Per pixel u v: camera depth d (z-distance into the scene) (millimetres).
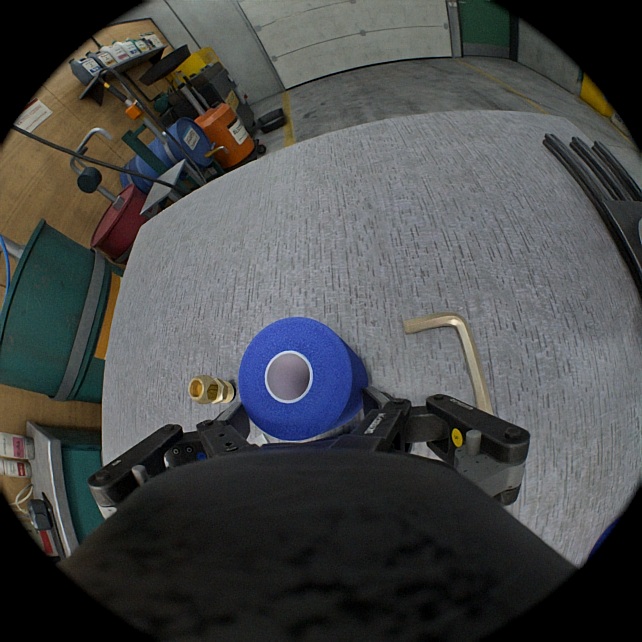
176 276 309
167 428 88
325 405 118
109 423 275
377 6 1251
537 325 149
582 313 132
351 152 280
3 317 234
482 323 167
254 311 240
